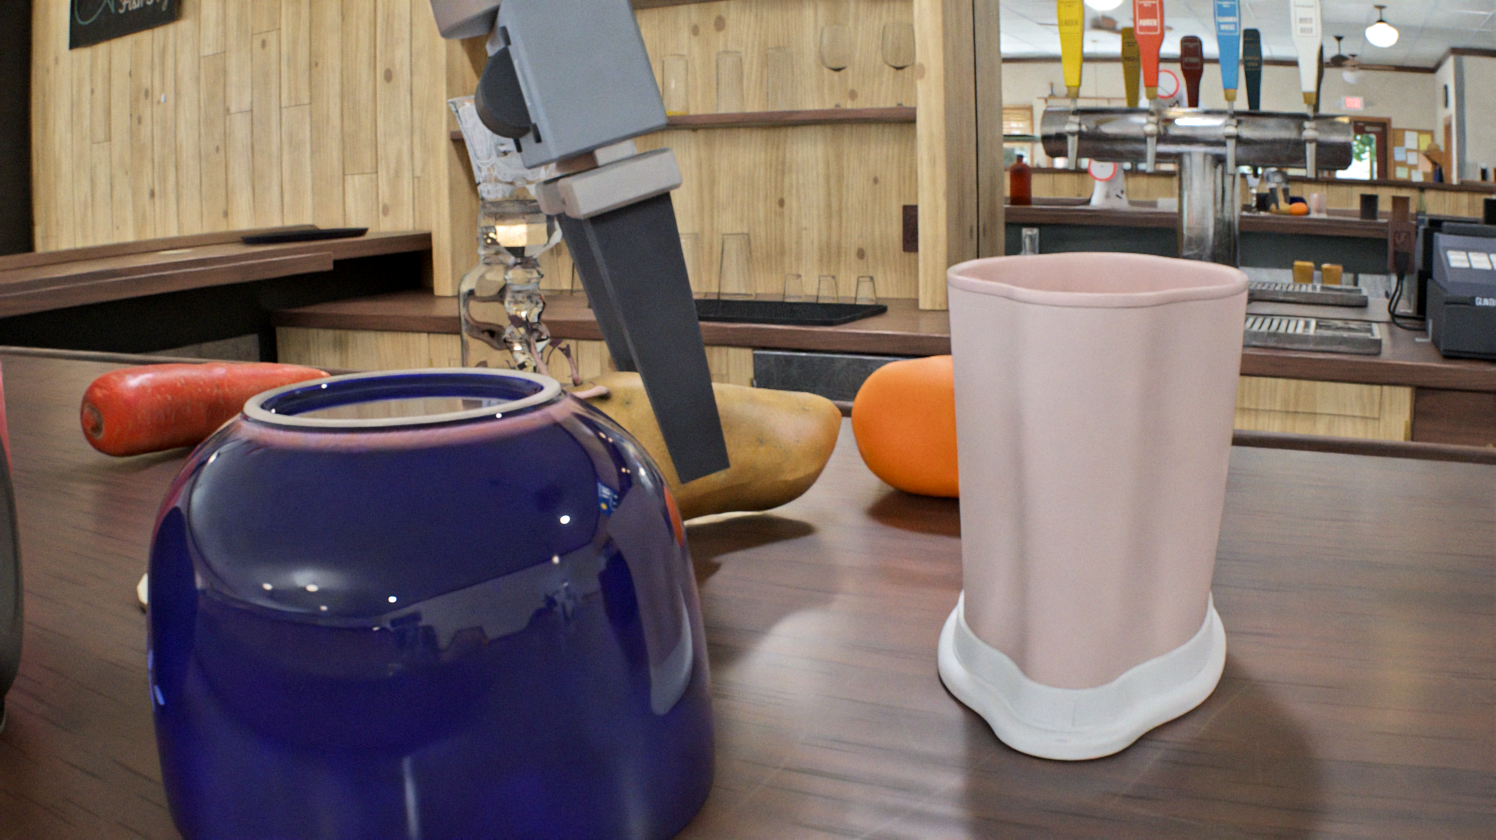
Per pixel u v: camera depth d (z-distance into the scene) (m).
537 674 0.187
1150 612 0.246
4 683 0.231
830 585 0.350
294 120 3.635
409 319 2.726
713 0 2.881
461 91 3.091
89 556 0.376
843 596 0.341
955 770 0.235
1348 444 0.590
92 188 4.203
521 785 0.186
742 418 0.401
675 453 0.376
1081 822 0.210
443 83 3.037
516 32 0.325
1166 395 0.233
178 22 3.840
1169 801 0.215
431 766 0.181
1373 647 0.279
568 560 0.192
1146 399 0.227
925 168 2.516
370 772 0.179
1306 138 2.016
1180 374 0.235
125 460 0.523
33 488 0.469
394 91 3.432
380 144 3.485
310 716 0.179
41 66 4.283
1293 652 0.281
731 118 2.705
